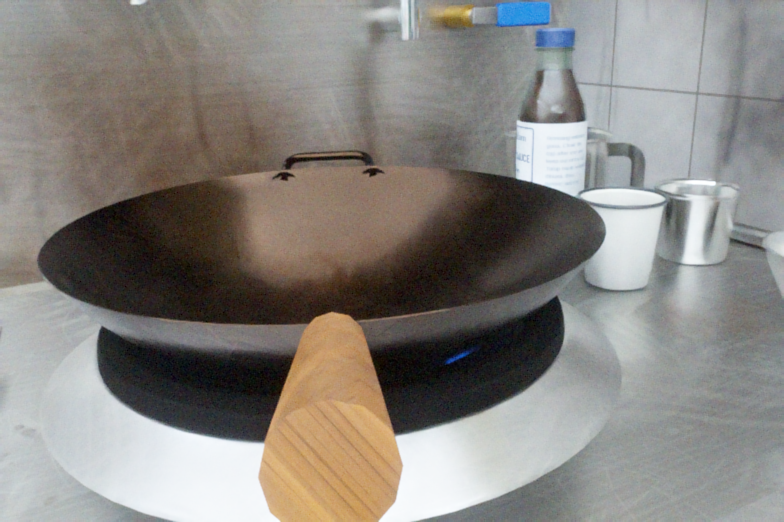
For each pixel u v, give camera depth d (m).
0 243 0.745
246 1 0.793
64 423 0.457
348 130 0.892
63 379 0.511
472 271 0.620
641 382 0.504
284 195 0.707
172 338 0.375
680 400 0.479
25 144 0.731
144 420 0.424
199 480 0.389
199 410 0.406
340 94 0.874
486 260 0.620
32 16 0.704
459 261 0.639
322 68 0.855
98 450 0.423
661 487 0.392
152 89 0.772
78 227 0.550
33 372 0.546
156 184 0.801
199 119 0.804
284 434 0.141
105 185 0.776
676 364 0.528
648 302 0.642
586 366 0.495
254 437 0.399
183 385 0.425
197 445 0.402
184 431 0.410
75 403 0.468
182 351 0.388
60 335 0.611
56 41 0.719
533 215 0.612
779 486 0.389
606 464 0.413
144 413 0.429
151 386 0.430
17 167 0.733
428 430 0.404
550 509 0.377
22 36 0.704
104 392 0.459
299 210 0.704
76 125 0.747
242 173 0.843
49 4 0.707
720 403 0.473
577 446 0.429
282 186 0.710
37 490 0.406
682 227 0.722
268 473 0.141
